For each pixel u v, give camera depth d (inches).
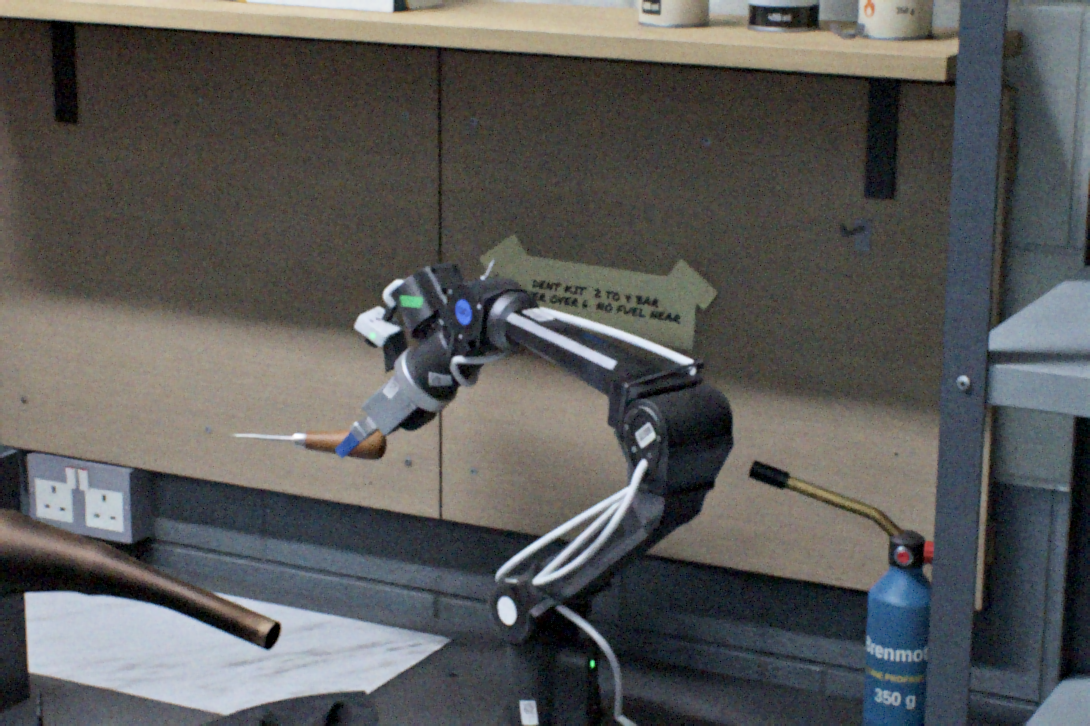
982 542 90.09
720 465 83.94
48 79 105.51
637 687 95.63
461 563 102.71
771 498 93.73
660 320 94.18
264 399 103.89
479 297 89.20
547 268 95.97
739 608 97.00
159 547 110.14
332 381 102.05
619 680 89.56
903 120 87.93
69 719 92.04
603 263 94.88
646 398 82.64
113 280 106.27
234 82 101.05
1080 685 88.78
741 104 90.72
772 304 91.92
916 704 88.71
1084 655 89.83
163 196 104.02
